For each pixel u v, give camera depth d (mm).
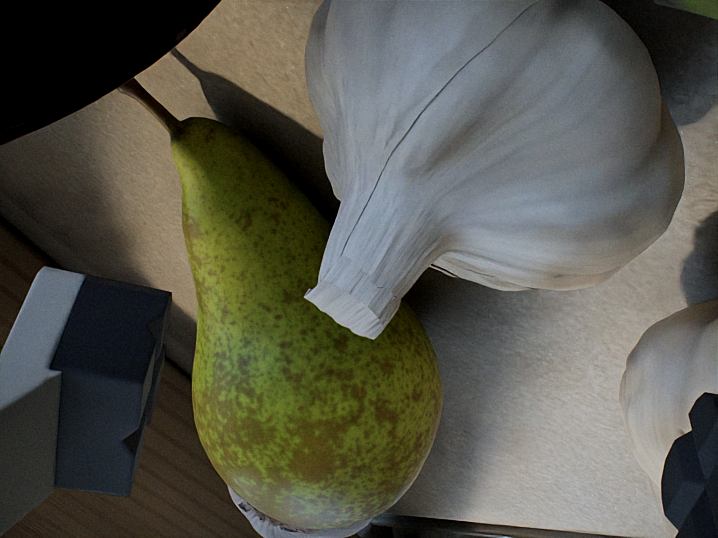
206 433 251
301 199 251
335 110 165
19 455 114
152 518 391
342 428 240
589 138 150
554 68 148
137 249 340
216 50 234
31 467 117
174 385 402
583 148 151
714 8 81
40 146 317
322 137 239
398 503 401
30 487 119
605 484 302
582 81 148
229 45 230
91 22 134
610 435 278
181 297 352
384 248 154
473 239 159
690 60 170
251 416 241
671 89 177
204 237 243
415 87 148
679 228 202
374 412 242
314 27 168
